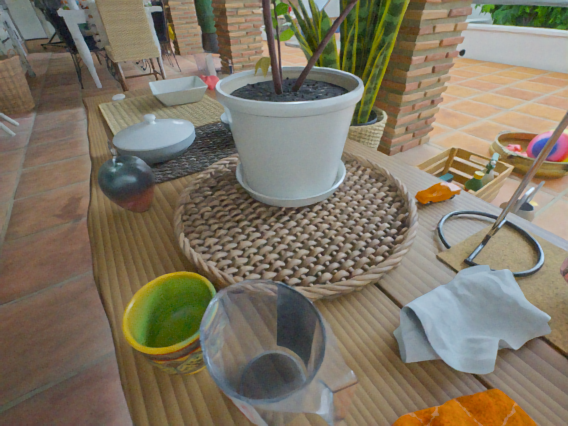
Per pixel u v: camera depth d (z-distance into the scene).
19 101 2.597
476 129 2.123
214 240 0.431
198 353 0.257
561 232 1.214
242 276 0.398
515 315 0.314
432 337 0.290
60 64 4.596
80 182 1.631
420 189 0.558
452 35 1.502
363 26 1.225
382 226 0.446
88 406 0.730
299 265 0.395
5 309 0.966
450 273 0.392
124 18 2.477
